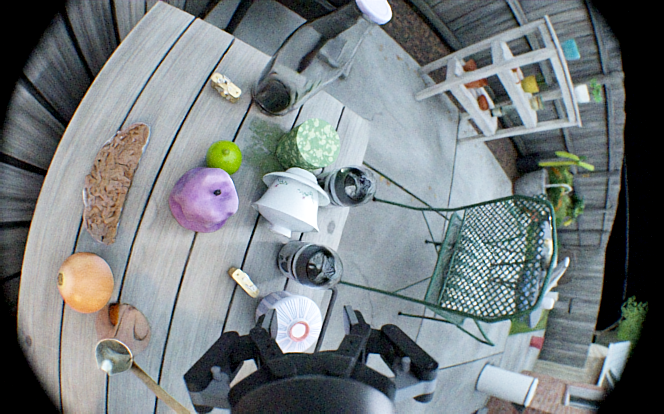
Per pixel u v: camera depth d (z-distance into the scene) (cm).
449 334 179.0
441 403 181.9
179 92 33.5
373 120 133.2
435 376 10.9
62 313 22.7
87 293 20.5
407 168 147.9
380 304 133.7
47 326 20.4
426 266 157.7
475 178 203.2
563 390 261.6
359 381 10.8
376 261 132.0
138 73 29.4
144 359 29.1
